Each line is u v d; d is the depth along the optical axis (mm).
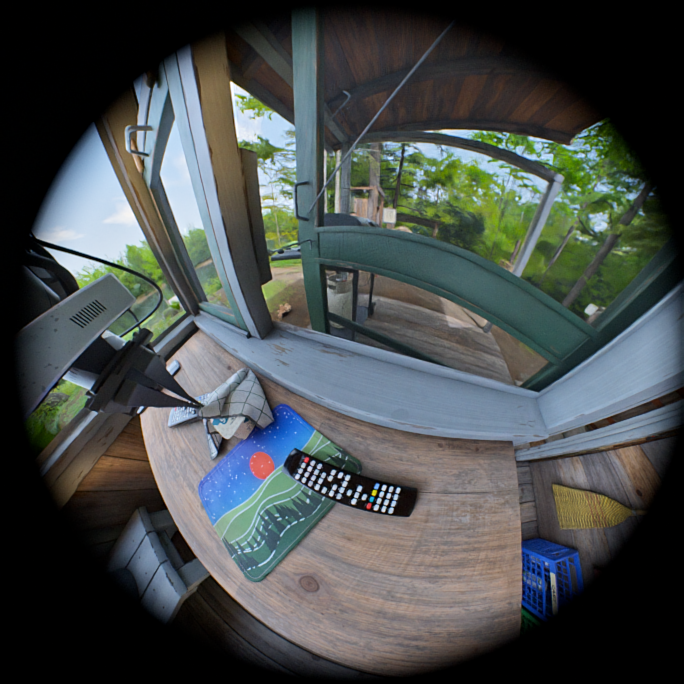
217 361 264
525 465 363
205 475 90
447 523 70
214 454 119
